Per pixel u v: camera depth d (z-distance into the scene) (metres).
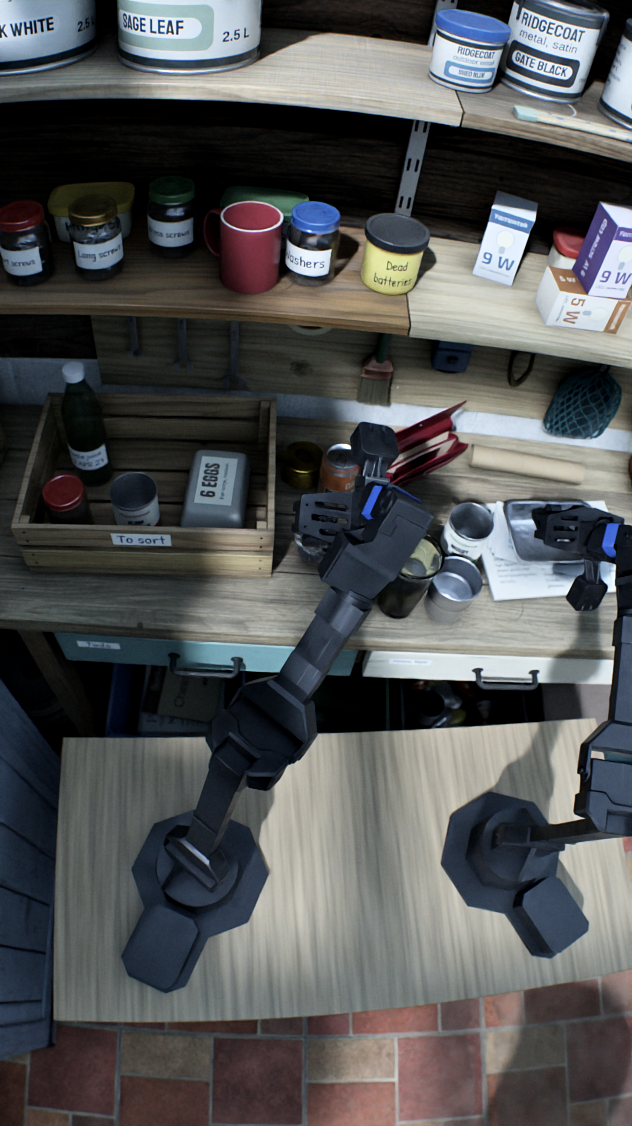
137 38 0.593
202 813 0.858
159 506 1.203
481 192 0.964
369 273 0.908
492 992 1.031
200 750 1.190
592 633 1.183
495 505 1.290
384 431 0.799
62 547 1.069
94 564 1.103
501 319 0.929
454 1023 1.589
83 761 1.153
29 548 1.061
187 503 1.128
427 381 1.287
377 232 0.863
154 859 1.077
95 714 1.586
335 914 1.075
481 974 1.045
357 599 0.727
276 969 1.020
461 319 0.917
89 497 1.197
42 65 0.611
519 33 0.648
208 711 1.792
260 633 1.112
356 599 0.726
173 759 1.176
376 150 0.910
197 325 1.169
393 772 1.210
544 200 0.969
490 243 0.929
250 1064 1.491
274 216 0.837
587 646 1.168
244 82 0.623
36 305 0.849
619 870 1.155
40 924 1.373
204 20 0.575
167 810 1.130
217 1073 1.470
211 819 0.851
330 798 1.174
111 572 1.131
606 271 0.855
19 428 1.270
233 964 1.016
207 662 1.242
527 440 1.401
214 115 0.858
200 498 1.134
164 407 1.194
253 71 0.643
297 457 1.237
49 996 1.383
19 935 1.230
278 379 1.284
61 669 1.285
